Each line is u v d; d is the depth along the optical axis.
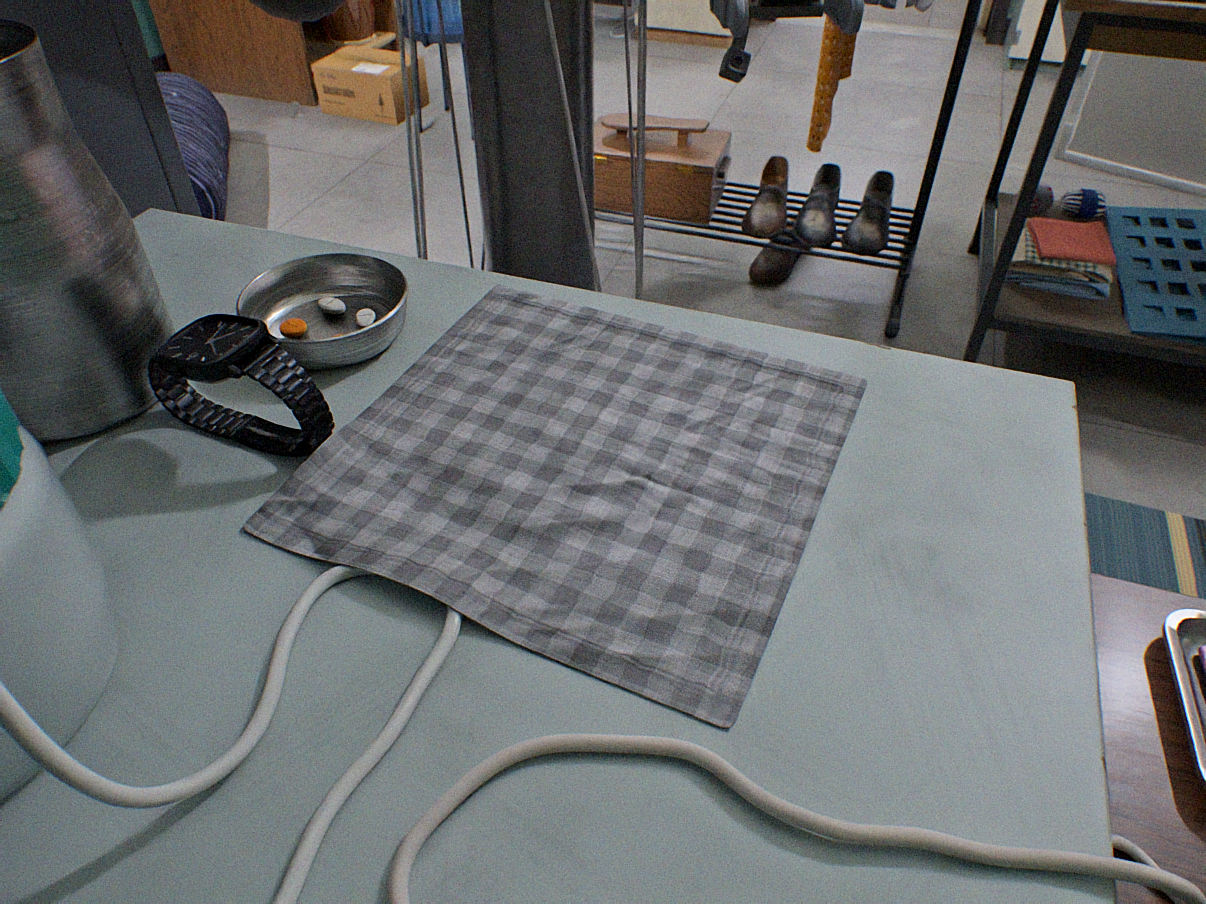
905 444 0.385
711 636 0.307
